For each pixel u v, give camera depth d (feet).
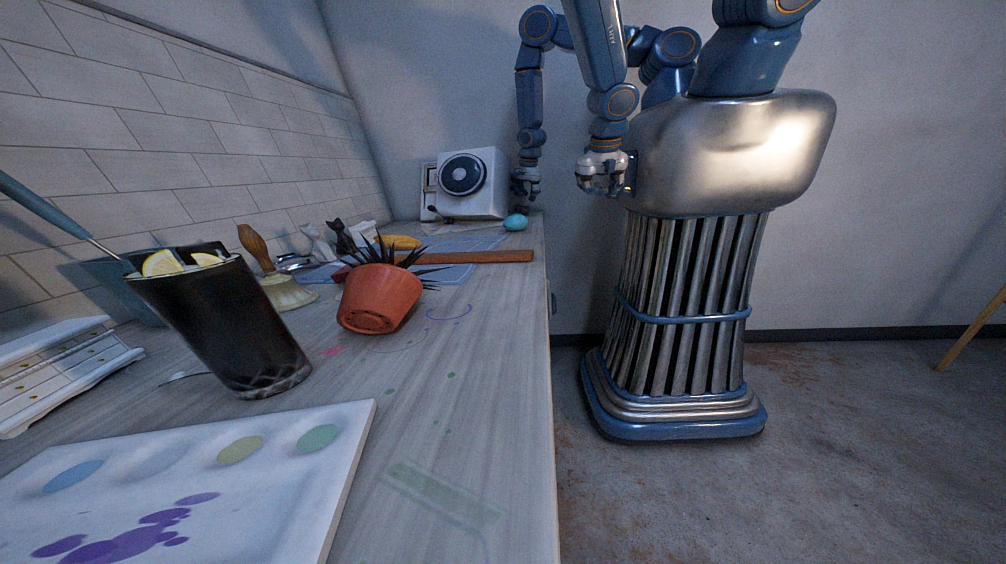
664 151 2.007
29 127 1.298
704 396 3.155
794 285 4.429
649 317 2.806
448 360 0.988
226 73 2.150
